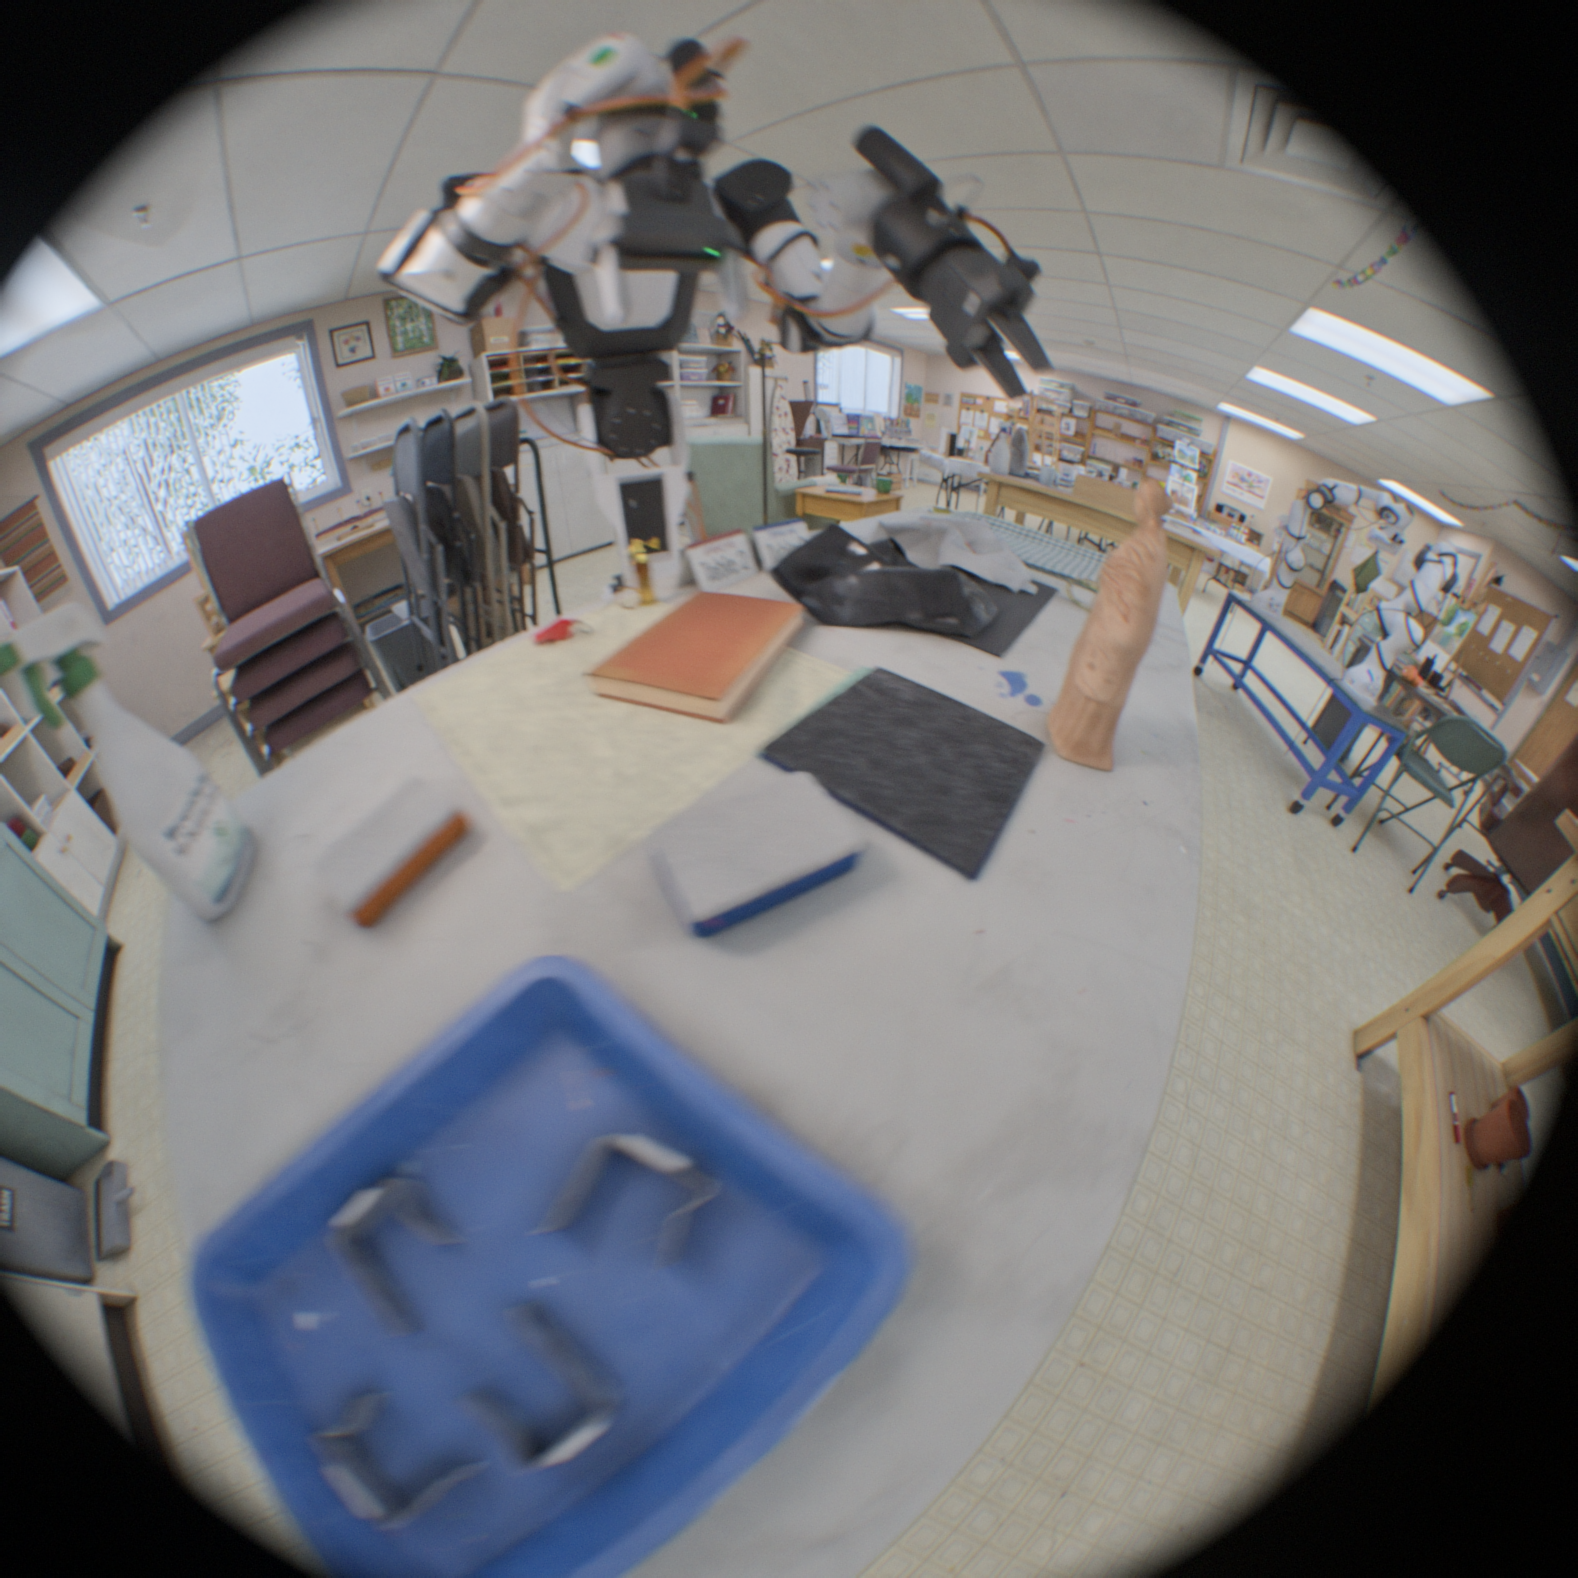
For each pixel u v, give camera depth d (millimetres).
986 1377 85
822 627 535
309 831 317
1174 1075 677
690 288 467
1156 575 241
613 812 324
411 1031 206
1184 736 376
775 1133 155
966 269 214
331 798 348
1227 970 819
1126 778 332
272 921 249
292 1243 102
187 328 722
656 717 406
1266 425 2581
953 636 514
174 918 238
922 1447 66
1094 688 314
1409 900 738
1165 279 1093
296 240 669
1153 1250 431
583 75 101
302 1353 66
